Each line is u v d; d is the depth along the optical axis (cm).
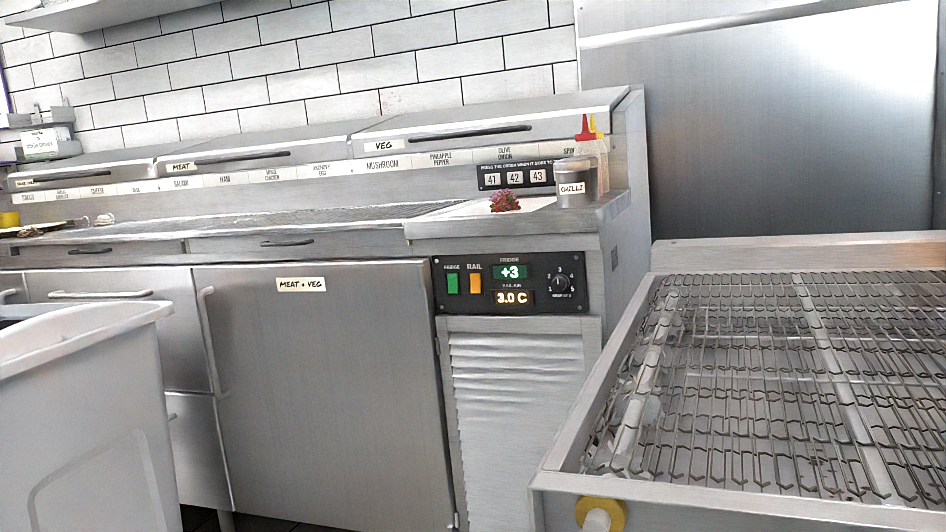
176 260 158.1
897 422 66.2
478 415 135.8
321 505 154.3
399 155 174.0
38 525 117.9
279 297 145.9
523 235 123.9
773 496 38.1
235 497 164.5
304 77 226.7
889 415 67.9
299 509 157.2
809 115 172.5
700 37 178.2
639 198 169.9
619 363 74.1
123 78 256.9
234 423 159.2
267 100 234.2
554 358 126.2
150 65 250.7
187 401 163.6
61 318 122.5
